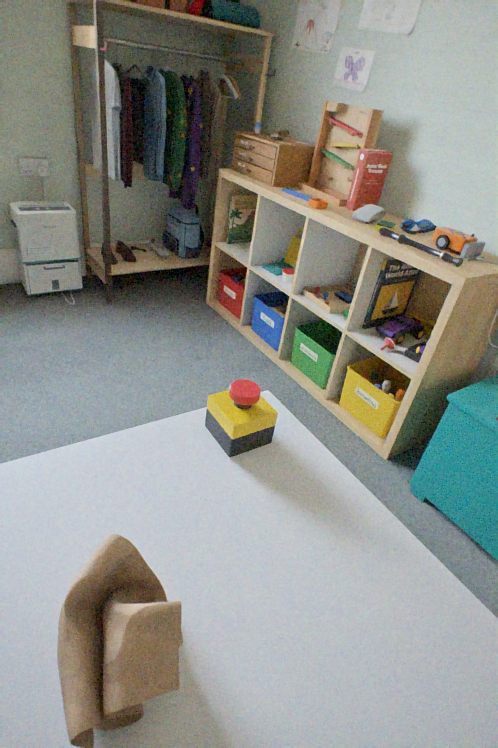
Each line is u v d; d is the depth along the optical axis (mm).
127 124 2120
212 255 2532
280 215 2180
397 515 1526
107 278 2452
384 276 1687
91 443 553
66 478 503
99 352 2121
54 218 2307
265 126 2495
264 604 412
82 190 2496
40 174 2340
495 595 1321
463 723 353
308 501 520
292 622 401
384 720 347
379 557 469
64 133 2357
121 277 2870
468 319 1473
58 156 2399
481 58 1507
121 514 473
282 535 477
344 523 500
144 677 312
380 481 1650
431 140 1713
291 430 622
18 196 2398
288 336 2155
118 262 2572
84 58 2229
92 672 313
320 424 1883
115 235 2804
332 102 1900
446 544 1452
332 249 1995
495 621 427
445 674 381
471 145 1594
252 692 352
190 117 2285
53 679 342
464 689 373
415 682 373
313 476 554
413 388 1564
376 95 1870
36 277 2415
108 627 331
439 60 1624
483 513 1381
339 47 1973
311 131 2216
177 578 422
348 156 1936
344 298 2000
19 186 2376
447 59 1600
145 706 335
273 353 2252
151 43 2351
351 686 364
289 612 409
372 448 1796
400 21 1714
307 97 2191
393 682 371
